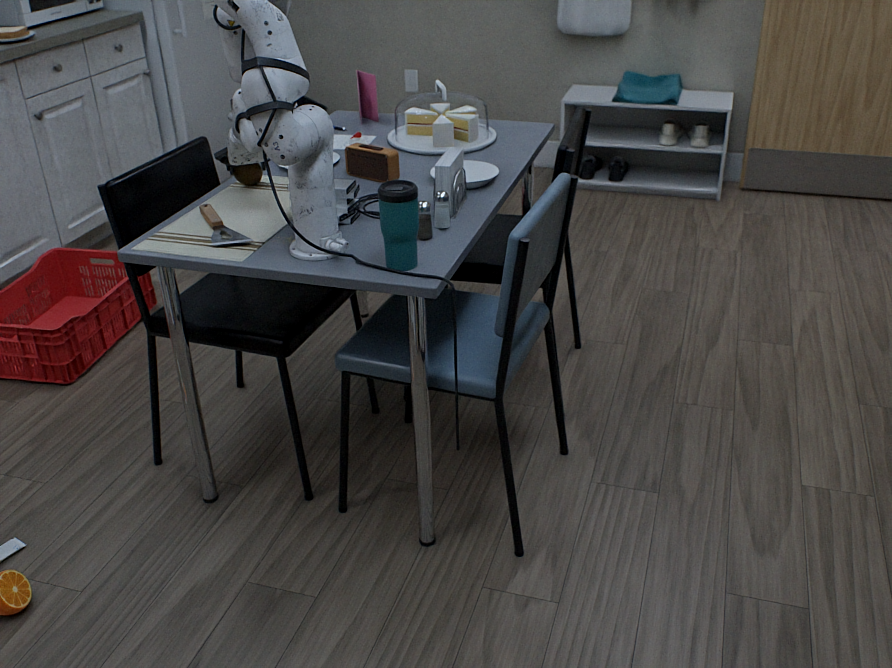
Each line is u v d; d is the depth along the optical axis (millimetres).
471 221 2069
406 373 2020
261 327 2193
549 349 2329
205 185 2421
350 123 2829
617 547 2157
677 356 2947
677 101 4059
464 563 2121
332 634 1939
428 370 2002
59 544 2212
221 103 4373
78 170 3626
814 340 3019
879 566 2080
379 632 1940
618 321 3171
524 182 2807
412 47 4623
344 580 2081
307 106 1795
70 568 2137
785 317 3169
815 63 3963
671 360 2925
